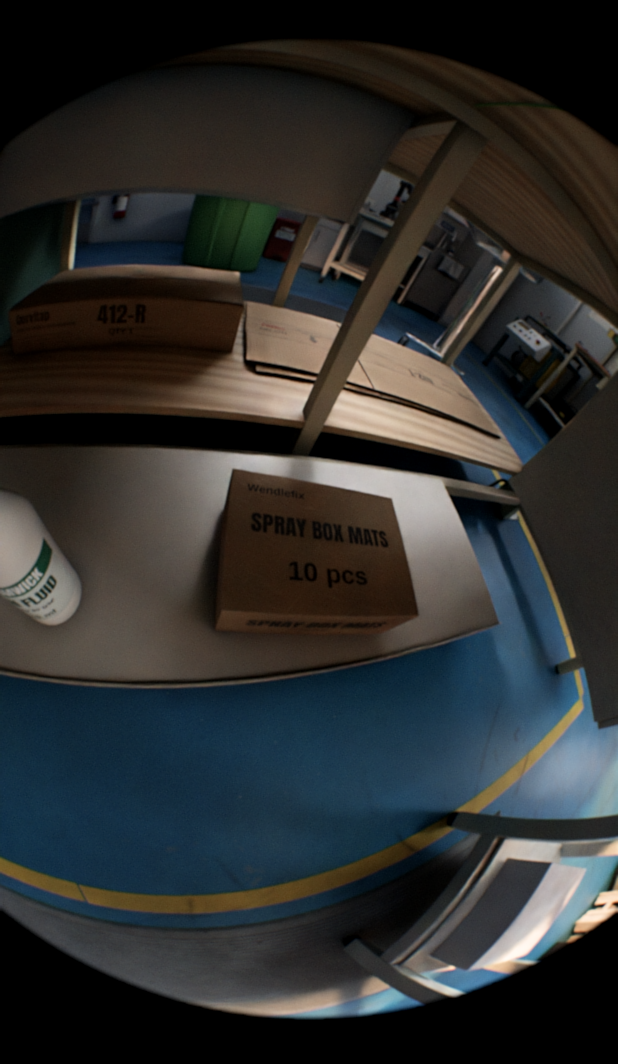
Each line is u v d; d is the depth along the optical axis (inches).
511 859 7.91
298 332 28.84
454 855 12.36
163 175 7.78
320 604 11.73
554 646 28.48
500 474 44.72
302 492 14.44
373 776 15.73
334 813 13.60
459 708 20.42
